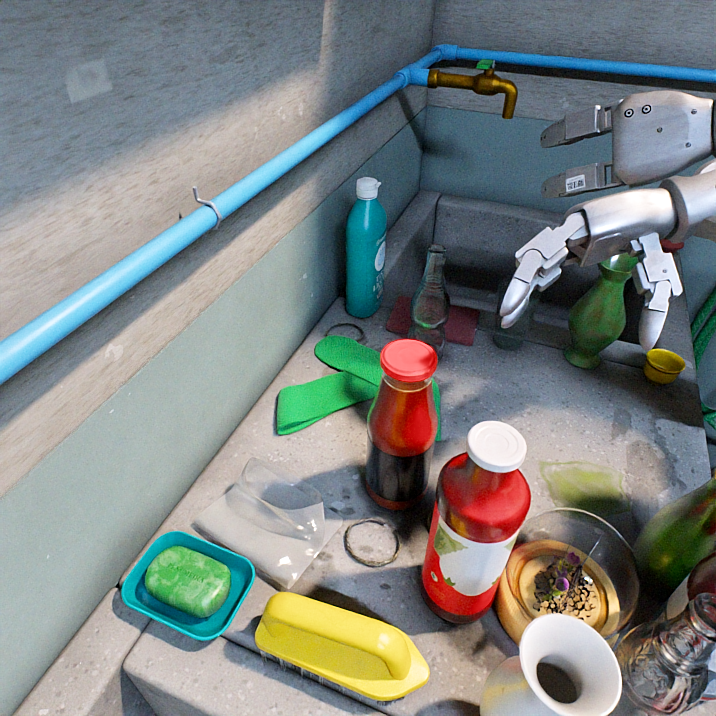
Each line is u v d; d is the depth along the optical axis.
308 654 0.474
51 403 0.429
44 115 0.361
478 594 0.480
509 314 0.449
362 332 0.889
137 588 0.544
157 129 0.462
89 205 0.414
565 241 0.454
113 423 0.500
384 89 0.858
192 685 0.486
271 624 0.467
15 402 0.397
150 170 0.466
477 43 1.125
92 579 0.529
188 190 0.521
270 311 0.748
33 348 0.355
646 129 0.505
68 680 0.487
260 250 0.684
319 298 0.910
